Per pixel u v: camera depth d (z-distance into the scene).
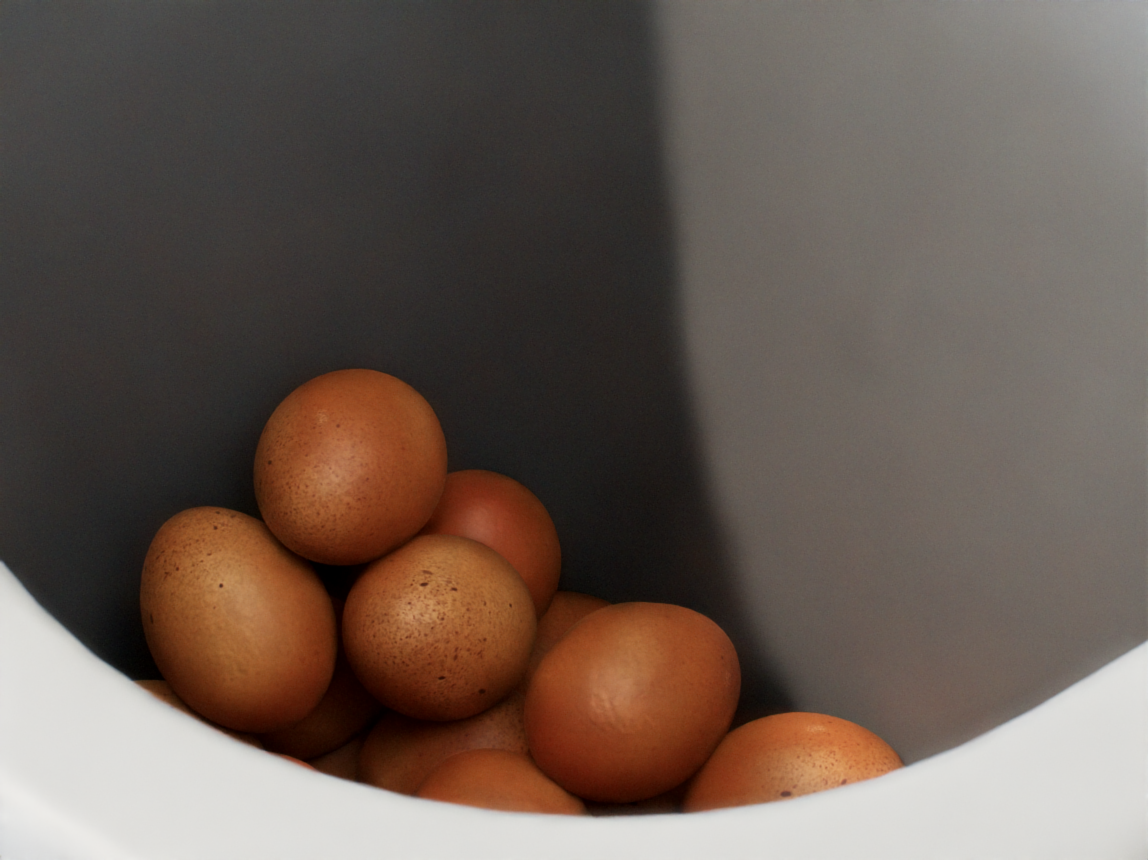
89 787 0.122
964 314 0.411
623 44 0.478
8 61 0.424
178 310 0.491
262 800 0.122
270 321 0.508
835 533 0.486
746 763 0.487
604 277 0.528
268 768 0.123
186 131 0.460
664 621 0.496
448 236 0.521
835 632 0.502
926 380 0.431
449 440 0.569
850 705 0.509
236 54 0.454
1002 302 0.398
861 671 0.498
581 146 0.504
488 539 0.537
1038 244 0.382
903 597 0.469
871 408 0.453
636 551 0.584
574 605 0.581
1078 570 0.407
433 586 0.491
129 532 0.527
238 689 0.494
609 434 0.563
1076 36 0.351
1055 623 0.420
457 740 0.519
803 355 0.470
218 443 0.524
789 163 0.446
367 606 0.492
